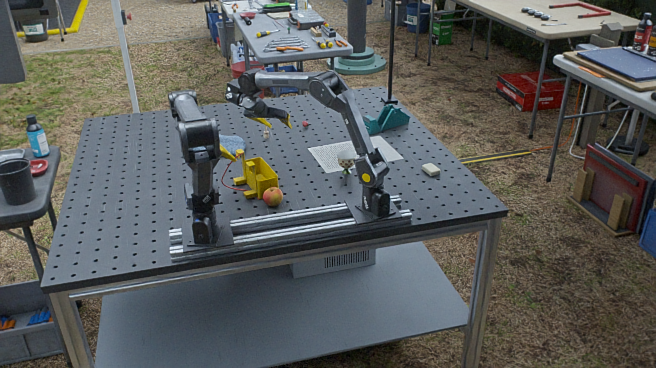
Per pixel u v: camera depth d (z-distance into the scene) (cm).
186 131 127.7
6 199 182.2
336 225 164.9
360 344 197.4
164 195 187.2
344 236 165.4
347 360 221.7
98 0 798.0
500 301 249.3
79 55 574.2
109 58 563.9
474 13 546.2
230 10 410.9
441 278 227.3
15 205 182.6
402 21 646.9
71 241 165.5
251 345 197.8
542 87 432.6
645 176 279.4
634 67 275.3
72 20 696.5
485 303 195.8
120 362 192.1
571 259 274.4
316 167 202.3
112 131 232.0
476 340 205.5
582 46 346.4
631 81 264.4
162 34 638.9
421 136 223.0
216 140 130.4
